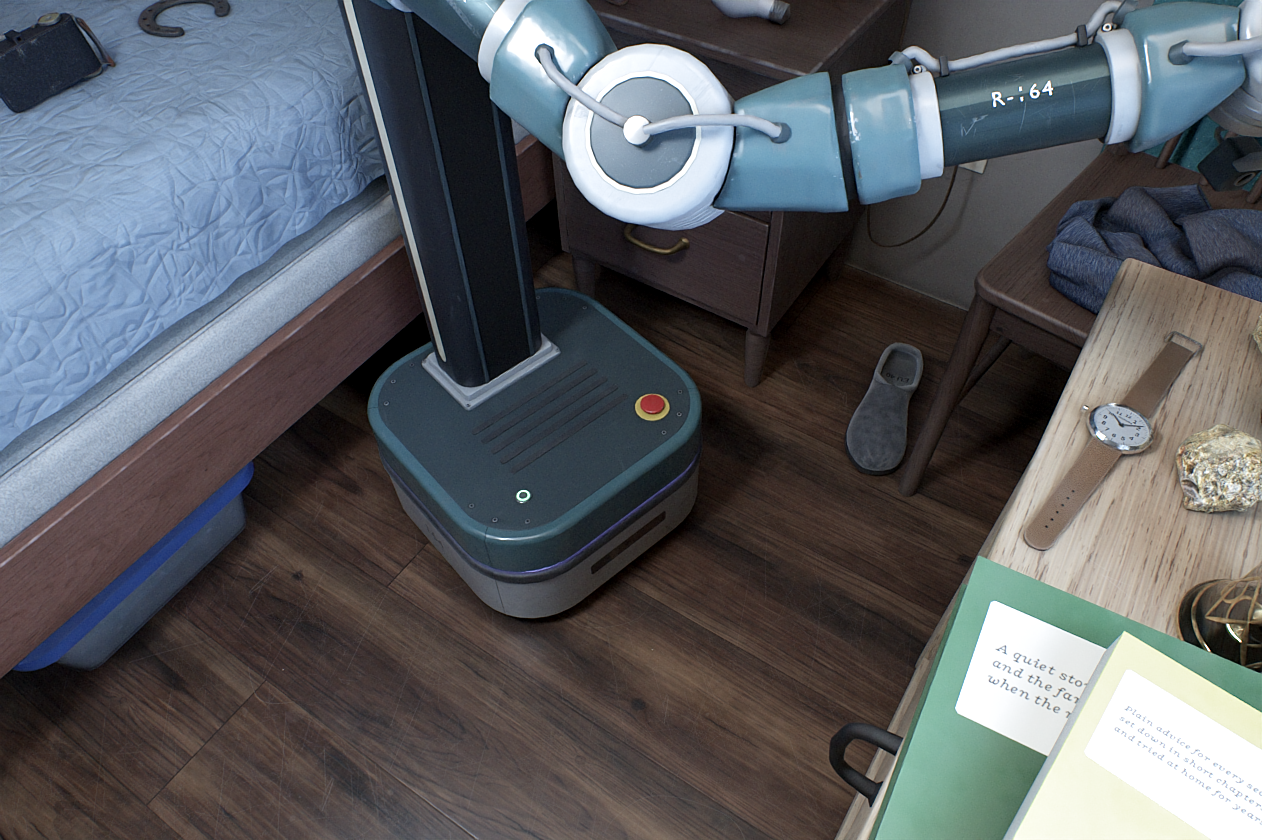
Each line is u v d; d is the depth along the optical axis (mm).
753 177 471
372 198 1264
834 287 1716
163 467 1094
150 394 1064
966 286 1634
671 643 1246
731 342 1623
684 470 1230
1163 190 1085
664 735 1163
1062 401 587
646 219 478
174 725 1177
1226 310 639
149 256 978
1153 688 399
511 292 1139
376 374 1582
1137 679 402
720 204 493
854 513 1382
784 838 1080
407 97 869
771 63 1064
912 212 1592
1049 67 436
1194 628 470
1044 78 435
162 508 1120
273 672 1223
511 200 1043
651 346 1285
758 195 481
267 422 1216
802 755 1144
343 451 1471
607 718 1178
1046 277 1056
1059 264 1002
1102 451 551
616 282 1731
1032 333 1065
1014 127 444
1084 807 367
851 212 1545
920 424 1495
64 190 928
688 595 1294
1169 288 655
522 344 1218
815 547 1343
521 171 1473
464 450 1165
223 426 1150
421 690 1205
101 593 1141
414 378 1248
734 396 1539
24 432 988
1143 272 667
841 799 1108
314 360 1244
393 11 803
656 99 461
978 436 1477
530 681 1212
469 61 888
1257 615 435
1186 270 1013
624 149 469
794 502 1396
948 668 432
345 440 1486
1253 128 446
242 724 1177
